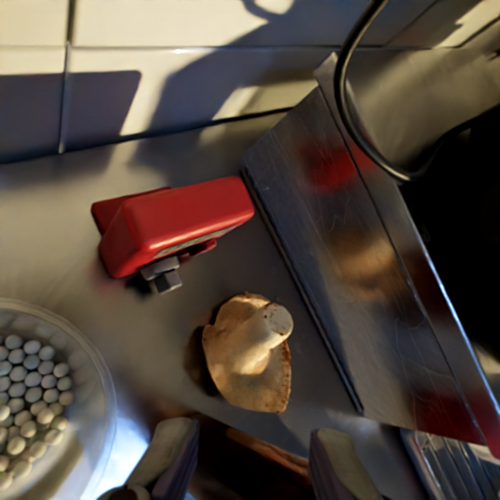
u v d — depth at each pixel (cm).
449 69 29.3
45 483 14.2
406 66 24.3
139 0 13.7
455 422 23.6
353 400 30.6
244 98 27.9
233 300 25.0
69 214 20.7
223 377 21.6
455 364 21.6
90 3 12.8
